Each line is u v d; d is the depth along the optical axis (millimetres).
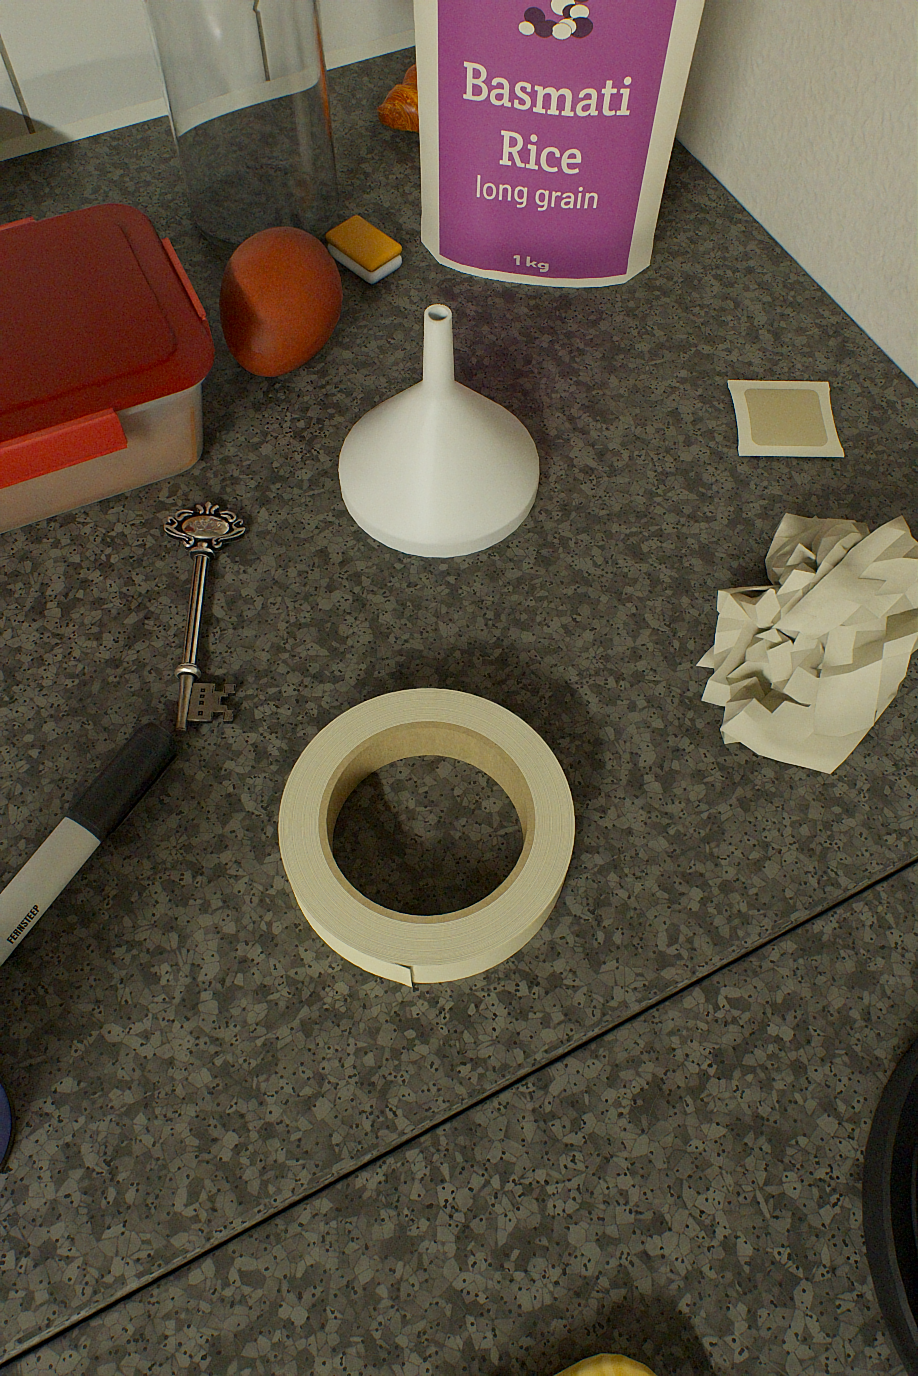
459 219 553
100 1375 337
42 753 442
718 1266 355
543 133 507
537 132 508
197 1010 393
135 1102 377
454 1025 392
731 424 538
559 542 500
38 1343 344
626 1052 388
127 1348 341
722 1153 372
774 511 511
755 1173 370
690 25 477
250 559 492
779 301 582
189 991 396
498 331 567
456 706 428
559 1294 351
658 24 471
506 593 485
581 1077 384
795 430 532
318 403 539
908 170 505
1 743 444
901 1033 394
